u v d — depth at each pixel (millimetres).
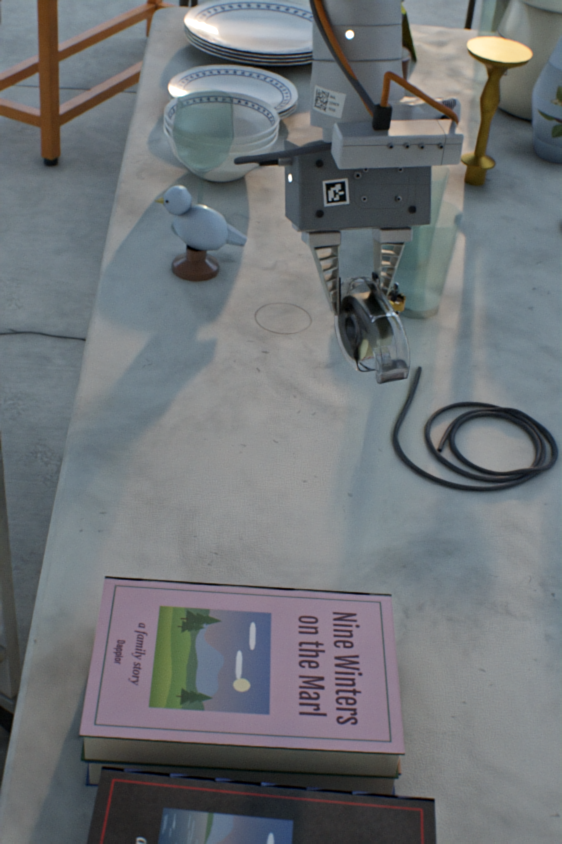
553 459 1159
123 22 3693
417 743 886
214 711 821
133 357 1244
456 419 1197
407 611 992
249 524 1060
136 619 882
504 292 1407
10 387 2396
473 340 1321
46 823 807
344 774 821
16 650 1638
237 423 1171
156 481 1095
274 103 1733
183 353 1256
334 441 1161
